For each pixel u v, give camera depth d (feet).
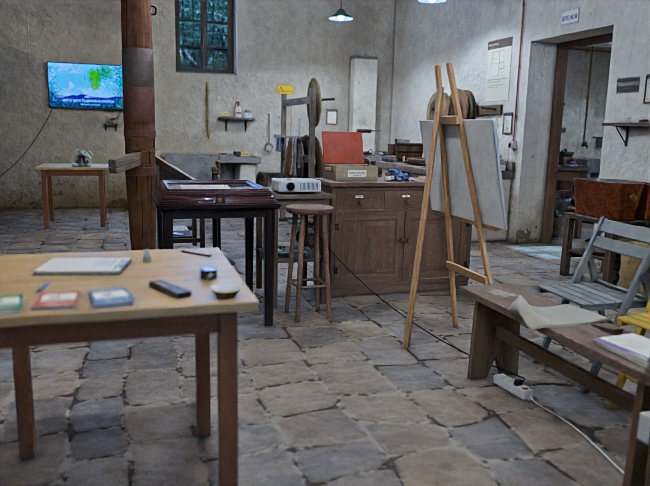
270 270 12.561
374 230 15.106
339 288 15.140
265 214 12.316
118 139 29.594
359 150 15.976
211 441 8.031
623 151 17.949
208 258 7.401
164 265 6.975
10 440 7.944
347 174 15.014
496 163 10.122
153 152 16.329
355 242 15.010
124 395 9.373
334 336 12.250
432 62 28.904
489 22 24.296
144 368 10.409
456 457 7.788
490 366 10.318
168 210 11.672
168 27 29.384
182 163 28.623
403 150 27.711
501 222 10.416
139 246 16.532
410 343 11.946
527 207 23.054
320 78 32.037
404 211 15.255
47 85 28.260
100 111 29.132
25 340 5.266
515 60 22.761
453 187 11.724
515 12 22.664
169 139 30.304
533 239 23.386
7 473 7.181
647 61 17.010
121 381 9.847
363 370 10.547
